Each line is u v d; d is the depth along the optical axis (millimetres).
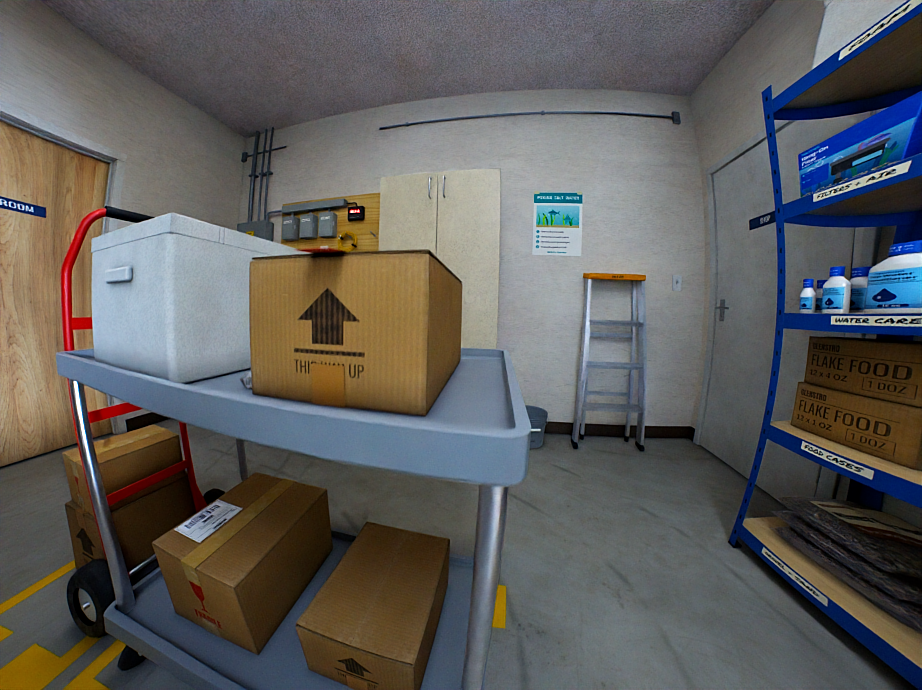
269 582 513
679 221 1769
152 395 309
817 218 702
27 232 1056
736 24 1064
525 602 742
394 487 1373
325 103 2096
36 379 1101
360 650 382
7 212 1004
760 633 528
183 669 380
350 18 1310
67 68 1104
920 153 445
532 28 1365
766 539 691
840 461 519
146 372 373
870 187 490
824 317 583
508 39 1471
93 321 414
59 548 679
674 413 1849
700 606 609
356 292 324
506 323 2072
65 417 1217
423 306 310
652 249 1825
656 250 1820
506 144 1990
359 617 449
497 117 1988
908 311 462
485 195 1641
